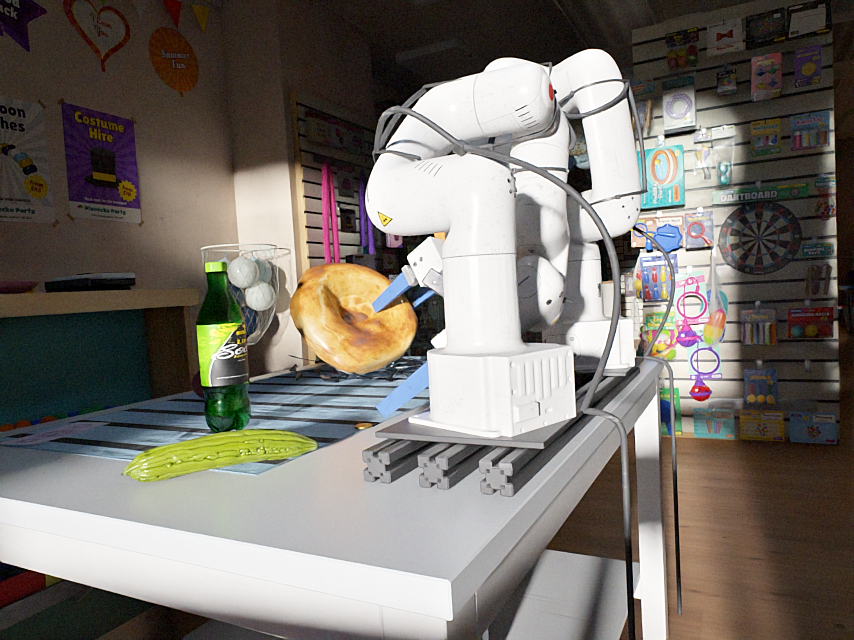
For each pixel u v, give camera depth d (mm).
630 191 893
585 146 3743
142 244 3545
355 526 470
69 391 1239
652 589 1336
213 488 587
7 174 2900
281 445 659
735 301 3145
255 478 612
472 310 618
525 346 640
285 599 450
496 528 450
